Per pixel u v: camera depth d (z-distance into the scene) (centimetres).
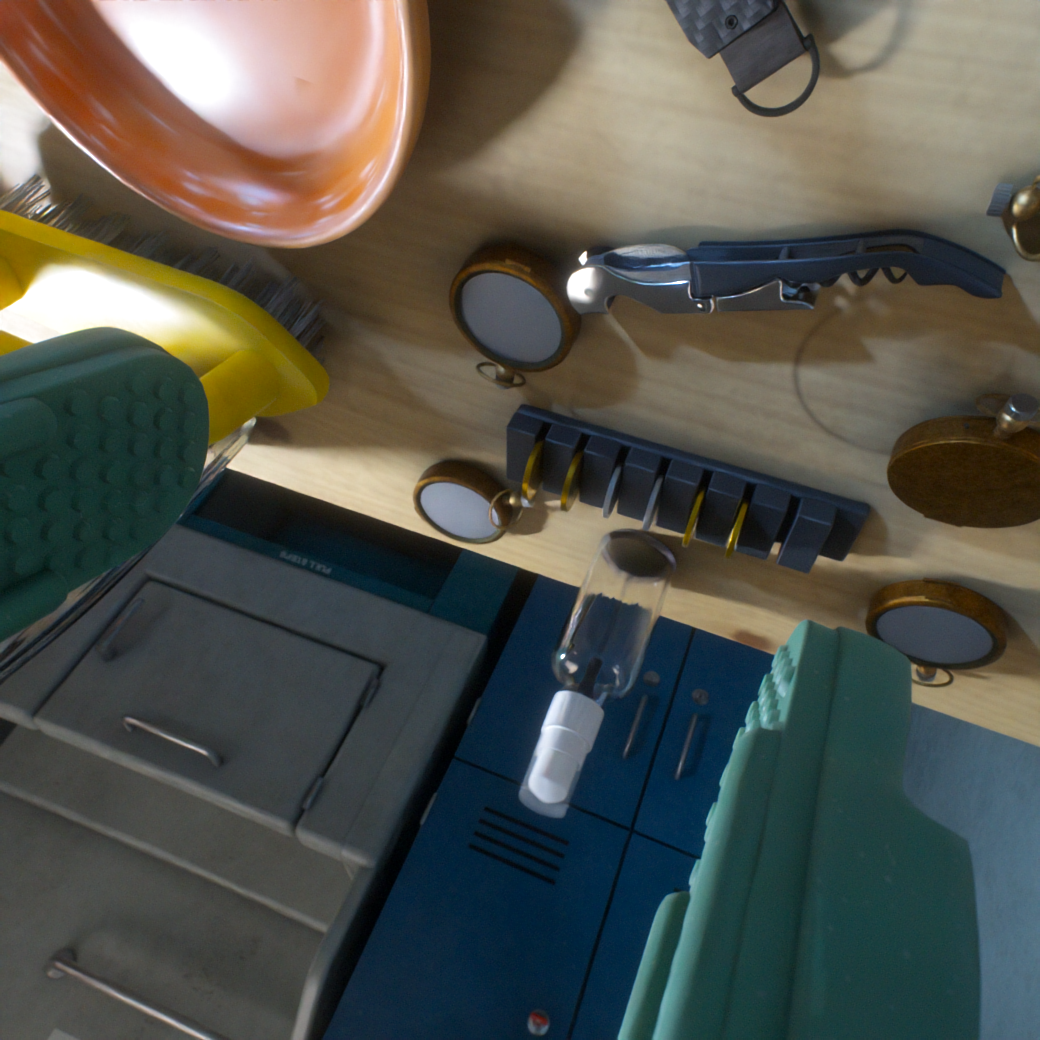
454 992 120.9
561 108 25.4
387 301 34.0
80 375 9.6
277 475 47.1
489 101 26.1
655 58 23.4
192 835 200.3
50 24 29.1
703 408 31.8
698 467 33.1
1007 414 25.2
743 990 5.1
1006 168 22.3
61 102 29.7
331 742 139.1
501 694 147.9
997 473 26.8
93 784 207.6
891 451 30.0
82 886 198.2
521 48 24.6
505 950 124.0
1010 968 76.5
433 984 121.5
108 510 10.7
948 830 6.5
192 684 145.2
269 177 30.3
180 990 185.8
